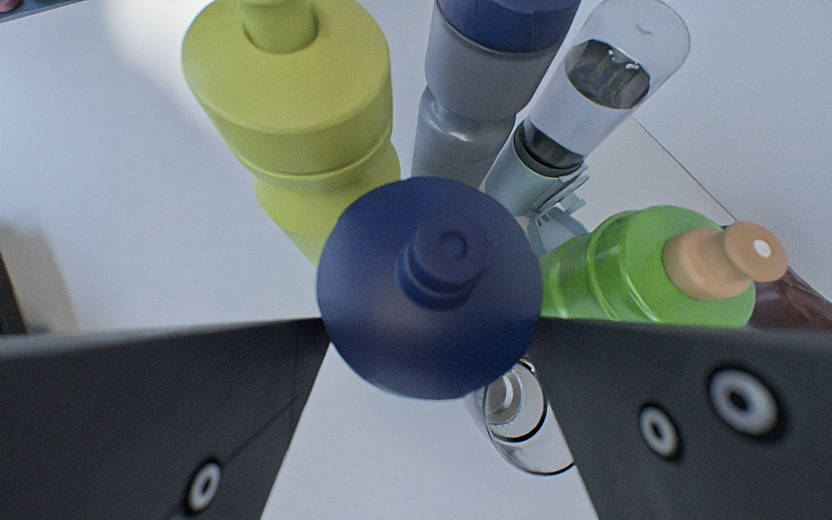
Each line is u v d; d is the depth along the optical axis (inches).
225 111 3.00
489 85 5.97
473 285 2.62
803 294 10.76
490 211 3.43
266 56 3.01
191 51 3.14
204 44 3.13
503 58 5.42
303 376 3.19
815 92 10.31
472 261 2.27
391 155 5.49
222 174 12.37
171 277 10.94
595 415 2.30
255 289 11.10
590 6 14.54
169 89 13.38
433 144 8.26
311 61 3.08
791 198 12.18
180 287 10.86
